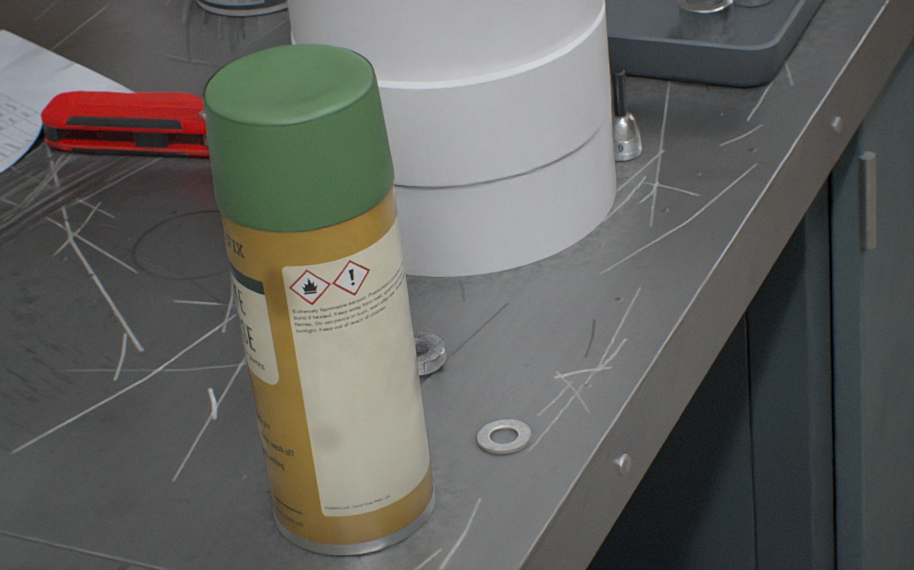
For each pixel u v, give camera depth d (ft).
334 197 2.690
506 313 3.415
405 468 2.935
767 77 3.914
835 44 4.045
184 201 3.801
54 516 3.101
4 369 3.422
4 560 3.030
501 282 3.489
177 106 3.947
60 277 3.633
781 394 4.503
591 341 3.329
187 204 3.791
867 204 4.334
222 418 3.257
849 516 4.764
